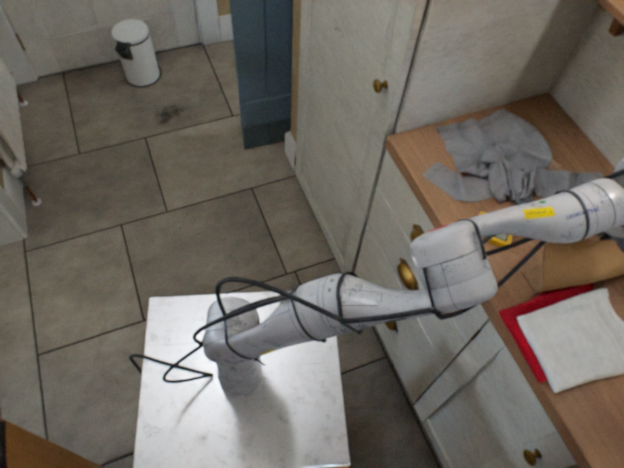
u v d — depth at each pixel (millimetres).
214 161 2382
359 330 763
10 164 2075
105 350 1889
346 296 737
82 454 1700
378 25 1178
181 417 1103
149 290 2024
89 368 1852
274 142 2436
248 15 1827
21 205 2165
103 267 2069
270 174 2355
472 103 1322
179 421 1099
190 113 2537
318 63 1632
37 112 2500
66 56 2589
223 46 2812
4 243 2097
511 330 1017
